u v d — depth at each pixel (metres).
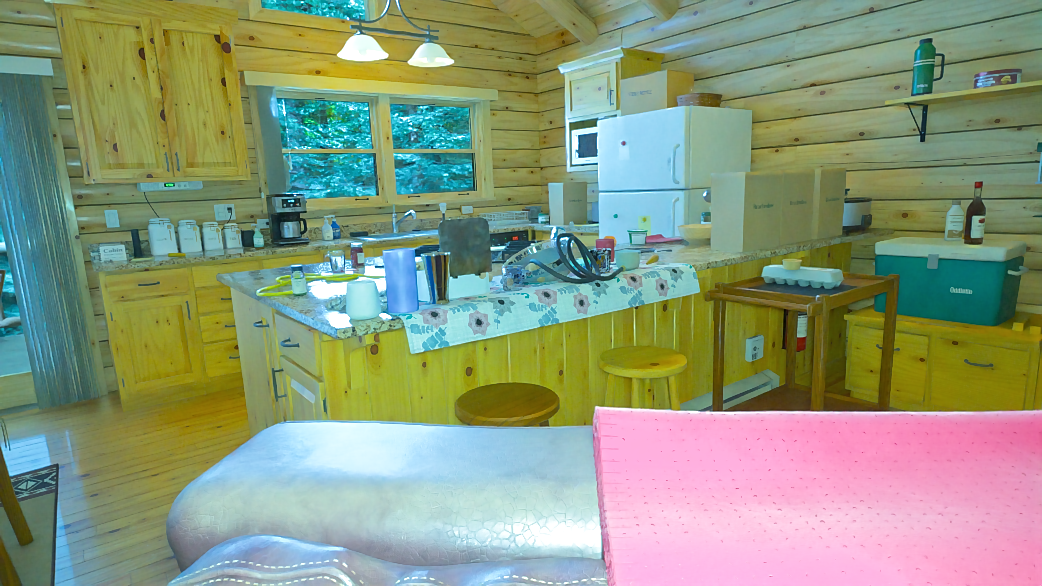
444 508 0.507
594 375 2.433
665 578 0.353
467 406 1.798
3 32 3.460
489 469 0.553
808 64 3.734
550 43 5.585
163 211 4.055
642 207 3.978
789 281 2.420
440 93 5.044
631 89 4.108
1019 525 0.378
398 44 4.916
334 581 0.418
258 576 0.432
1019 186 2.996
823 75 3.671
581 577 0.411
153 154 3.707
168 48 3.692
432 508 0.508
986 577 0.332
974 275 2.812
